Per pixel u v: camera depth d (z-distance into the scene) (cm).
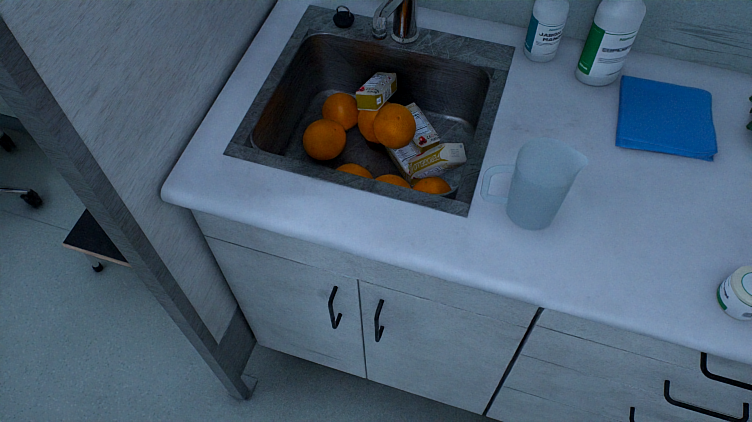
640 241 88.1
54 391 165.1
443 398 148.9
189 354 170.3
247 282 125.3
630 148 97.3
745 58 104.0
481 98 111.4
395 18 107.3
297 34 112.4
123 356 170.2
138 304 178.8
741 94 103.4
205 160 97.1
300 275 113.4
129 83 81.3
